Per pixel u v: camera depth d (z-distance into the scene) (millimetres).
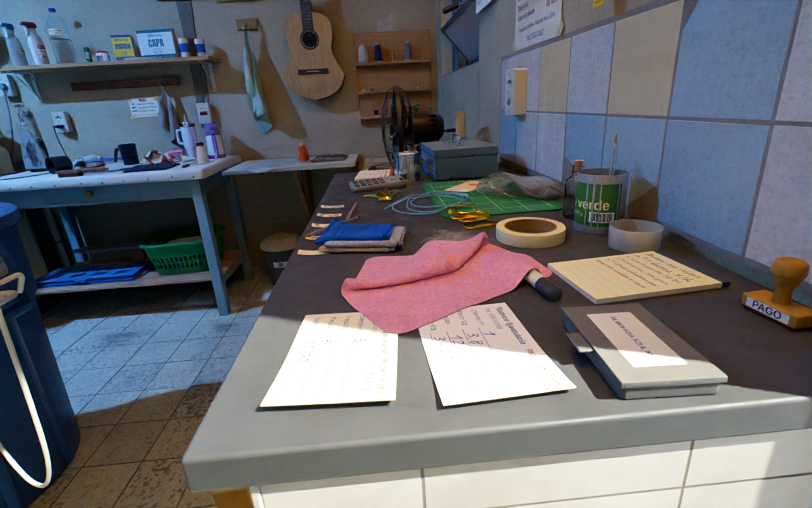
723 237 497
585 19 783
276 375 348
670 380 289
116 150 2376
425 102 2604
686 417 285
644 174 636
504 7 1230
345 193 1055
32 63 2399
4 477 1165
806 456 314
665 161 586
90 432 1529
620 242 565
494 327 398
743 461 311
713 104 497
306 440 278
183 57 2264
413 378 334
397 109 1362
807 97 388
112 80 2456
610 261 519
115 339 2163
